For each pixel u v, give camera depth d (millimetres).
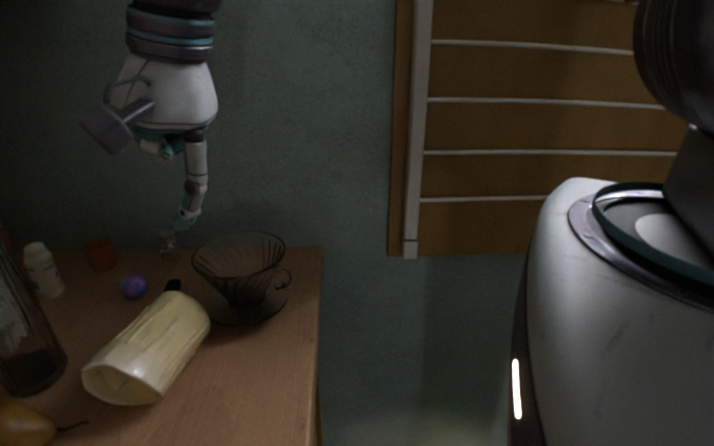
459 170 614
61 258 631
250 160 608
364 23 531
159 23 221
